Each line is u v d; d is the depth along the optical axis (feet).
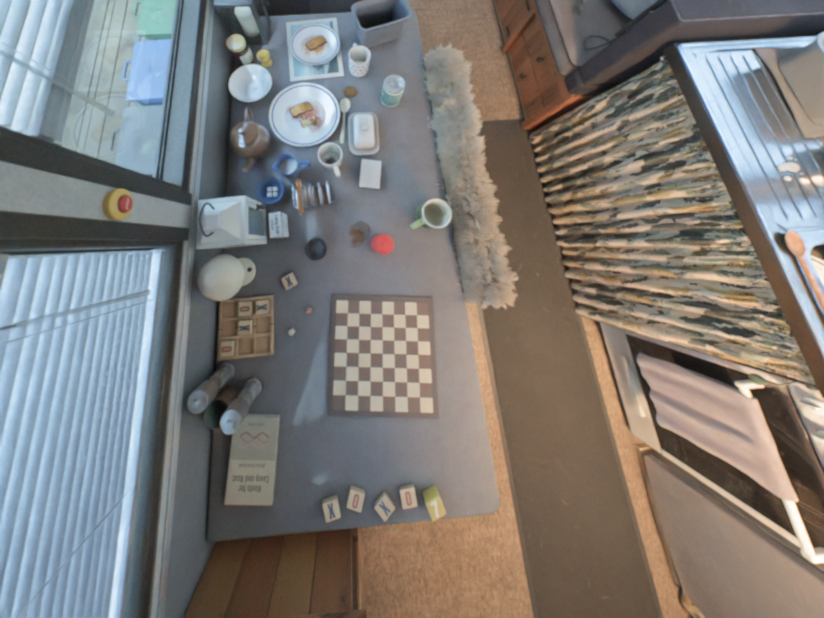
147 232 1.993
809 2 3.215
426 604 4.086
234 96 3.460
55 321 1.404
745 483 3.232
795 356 2.629
